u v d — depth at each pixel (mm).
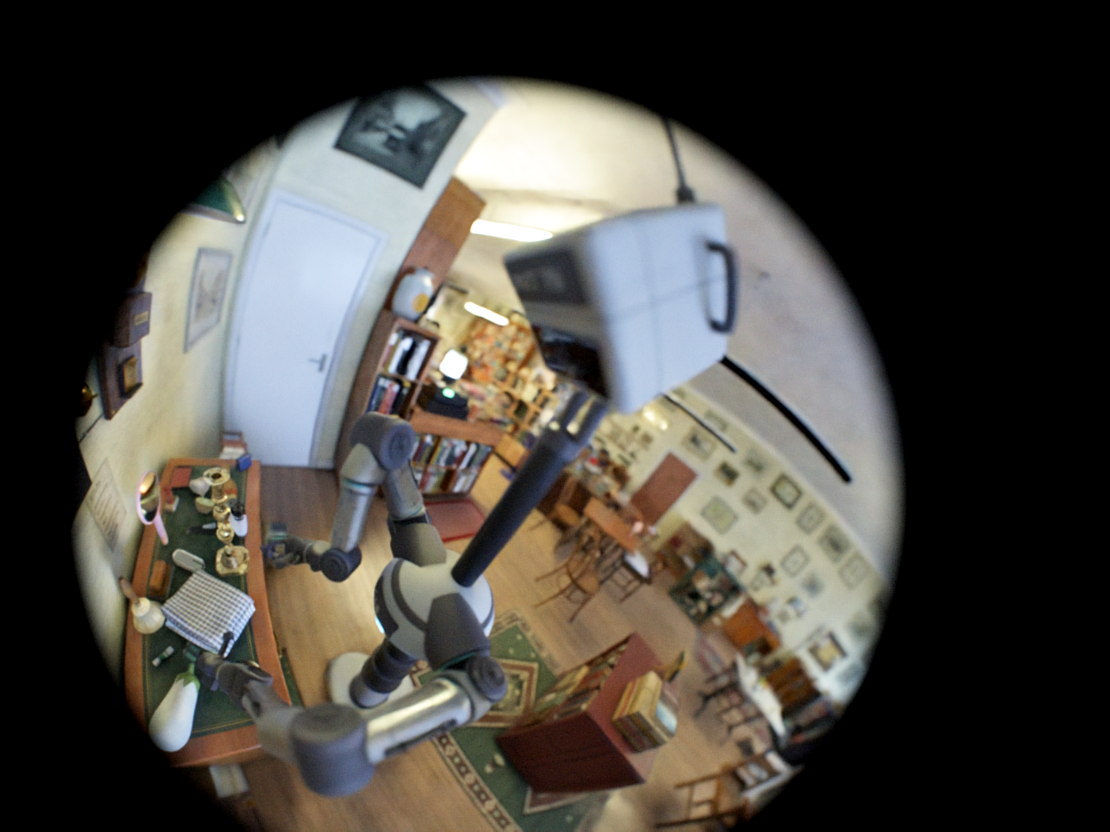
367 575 1685
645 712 741
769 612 3337
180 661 270
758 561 3779
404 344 1564
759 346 1806
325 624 1264
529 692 1532
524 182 1663
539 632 2040
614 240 119
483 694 322
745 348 2057
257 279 969
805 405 1803
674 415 5057
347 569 381
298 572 1401
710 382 3716
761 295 1216
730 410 4009
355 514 381
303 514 1748
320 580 1454
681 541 4834
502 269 5011
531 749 999
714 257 131
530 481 345
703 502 4684
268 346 1300
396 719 228
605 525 2685
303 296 1227
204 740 203
